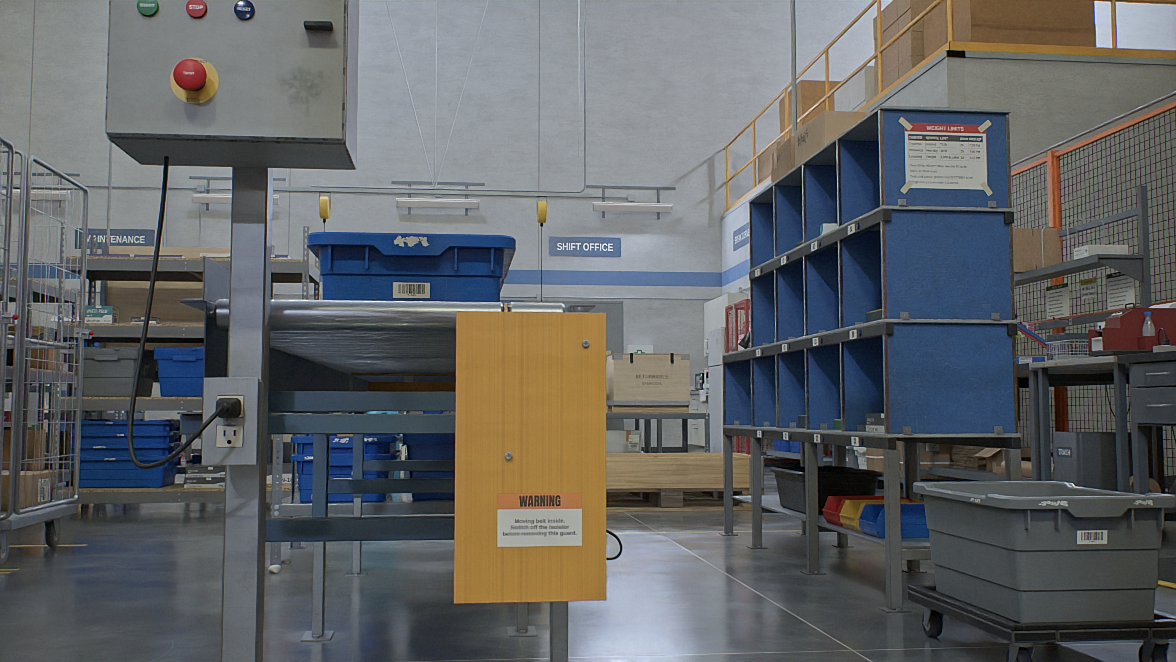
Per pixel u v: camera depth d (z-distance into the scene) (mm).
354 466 4430
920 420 3675
